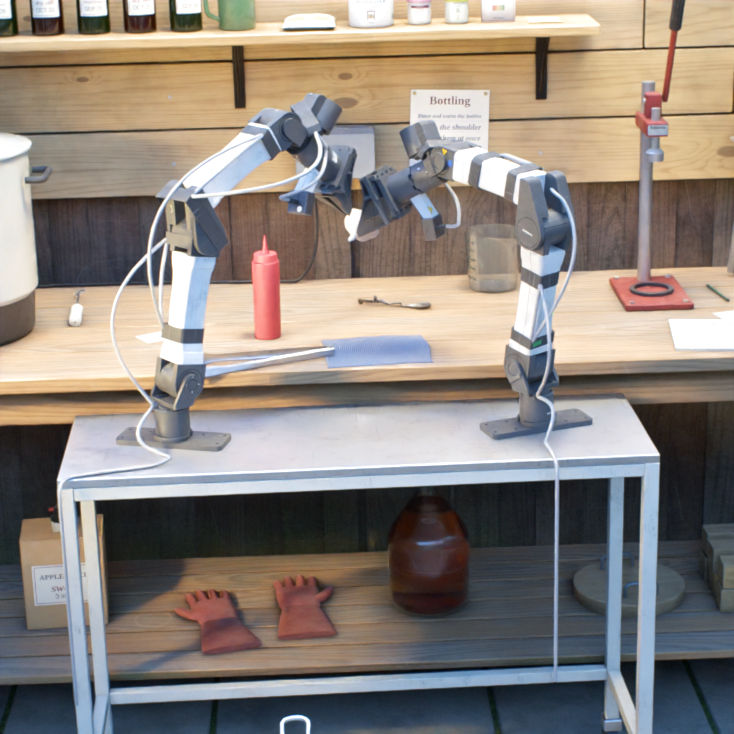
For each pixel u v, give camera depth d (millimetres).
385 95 3935
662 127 3679
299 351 3479
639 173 4011
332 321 3704
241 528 4292
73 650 3178
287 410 3425
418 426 3326
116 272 4087
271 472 3130
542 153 3987
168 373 3231
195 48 3888
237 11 3740
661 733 3789
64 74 3895
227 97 3923
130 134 3940
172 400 3256
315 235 4071
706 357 3430
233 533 4295
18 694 4014
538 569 4061
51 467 4227
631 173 4009
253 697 3979
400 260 4103
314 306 3811
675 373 3491
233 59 3893
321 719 3880
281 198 3288
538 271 3180
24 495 4246
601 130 3976
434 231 3395
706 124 3981
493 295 3860
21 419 3471
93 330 3682
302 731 3833
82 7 3729
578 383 3490
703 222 4108
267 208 4061
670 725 3819
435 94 3935
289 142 3252
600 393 3498
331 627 3777
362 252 4094
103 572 3810
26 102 3911
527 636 3750
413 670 4082
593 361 3423
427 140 3342
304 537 4305
